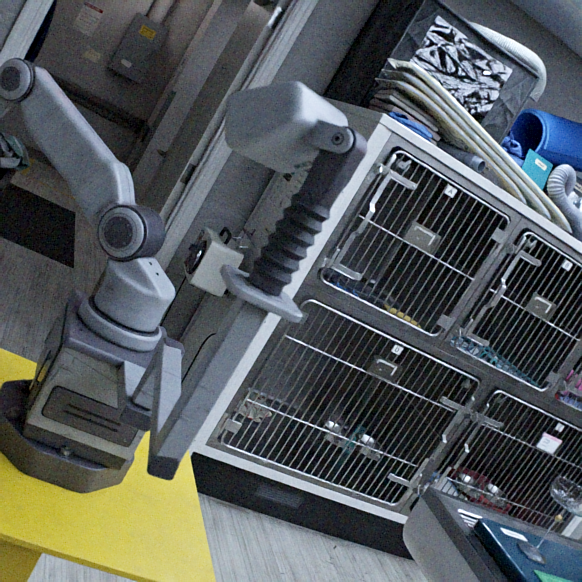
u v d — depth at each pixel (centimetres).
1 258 404.3
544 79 291.3
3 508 86.0
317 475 298.0
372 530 314.3
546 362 312.5
